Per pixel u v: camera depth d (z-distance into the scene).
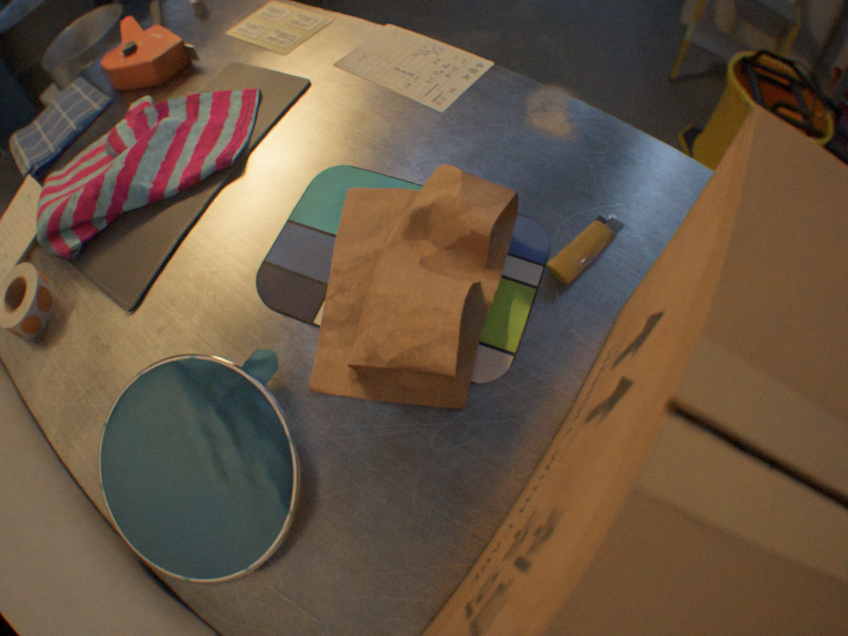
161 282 0.397
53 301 0.390
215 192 0.437
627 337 0.260
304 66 0.521
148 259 0.404
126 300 0.385
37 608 0.136
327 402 0.349
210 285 0.395
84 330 0.376
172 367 0.338
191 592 0.277
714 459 0.113
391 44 0.532
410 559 0.296
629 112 1.631
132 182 0.409
